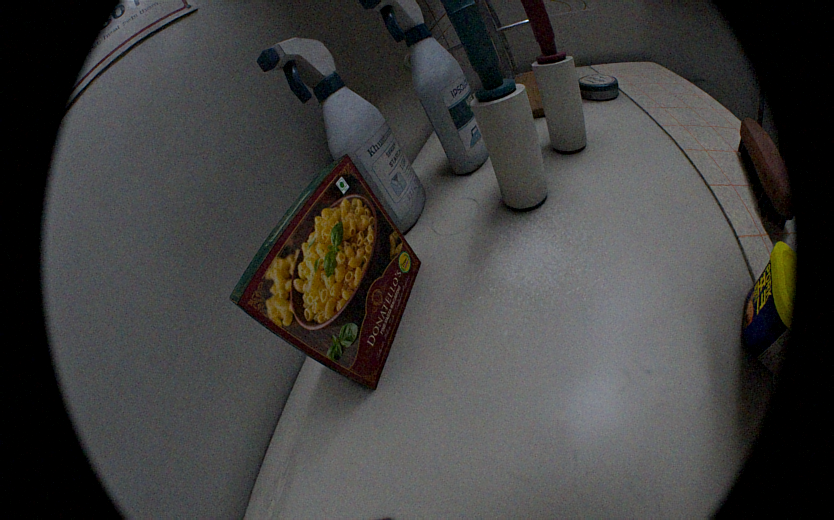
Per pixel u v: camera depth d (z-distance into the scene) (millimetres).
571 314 133
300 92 175
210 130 152
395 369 179
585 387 100
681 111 142
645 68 251
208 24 107
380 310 188
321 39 256
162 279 118
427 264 239
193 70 115
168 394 104
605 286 127
